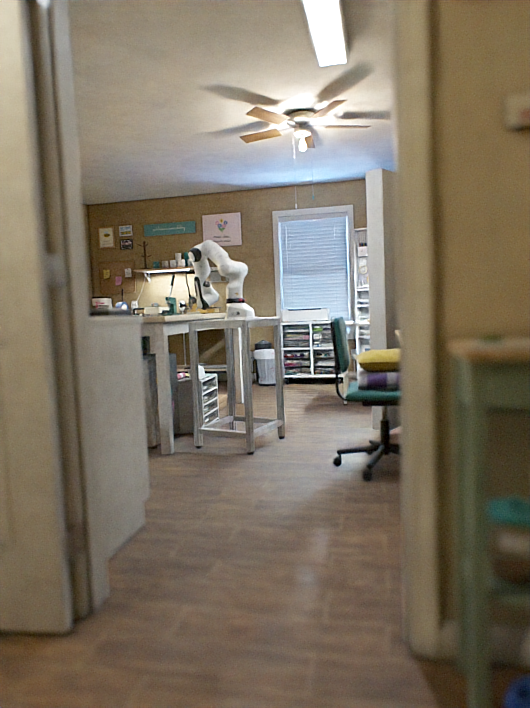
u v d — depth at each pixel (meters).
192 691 1.248
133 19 2.663
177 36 2.845
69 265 1.520
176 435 3.868
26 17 1.380
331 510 2.321
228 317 3.441
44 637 1.484
